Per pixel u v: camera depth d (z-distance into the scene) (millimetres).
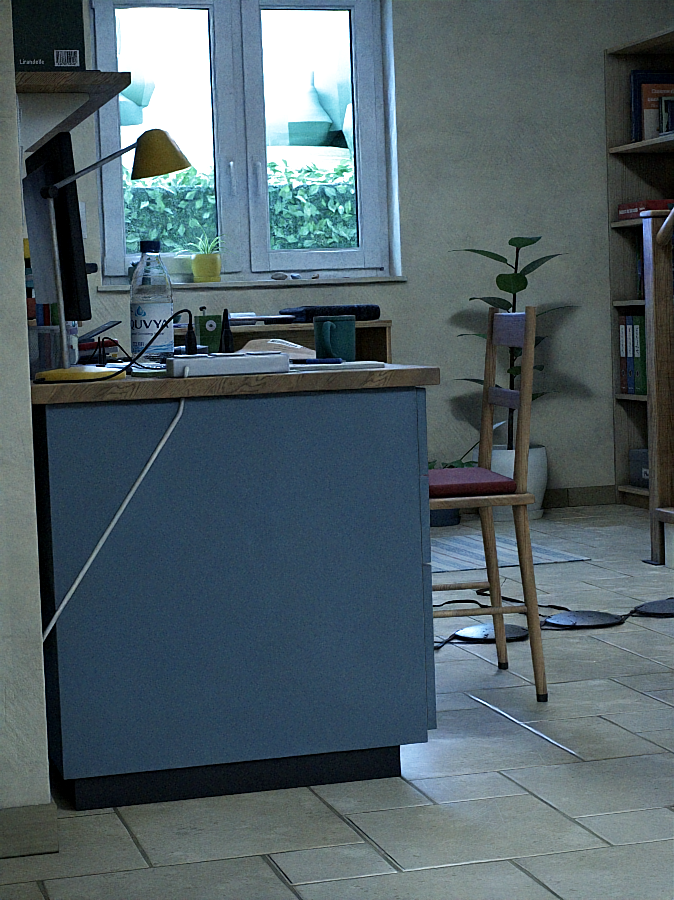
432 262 7439
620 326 7601
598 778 3303
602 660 4381
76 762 3195
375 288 7381
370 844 2955
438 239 7440
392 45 7345
